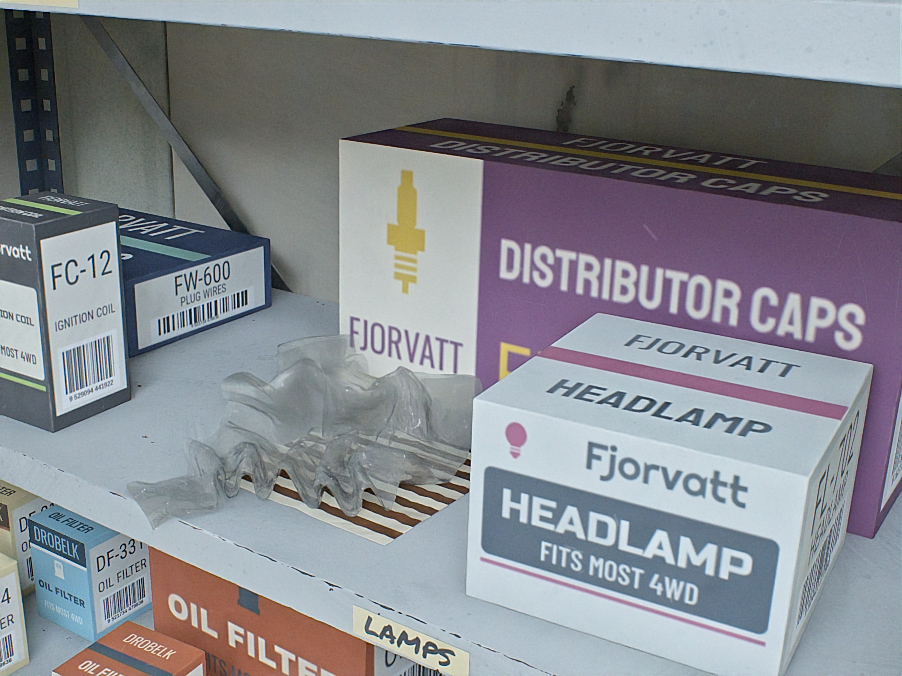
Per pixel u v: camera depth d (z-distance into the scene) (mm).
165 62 1353
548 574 656
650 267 805
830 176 837
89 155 1473
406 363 951
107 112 1432
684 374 693
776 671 602
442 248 899
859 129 925
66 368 891
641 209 797
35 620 1272
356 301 962
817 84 934
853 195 774
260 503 795
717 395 662
